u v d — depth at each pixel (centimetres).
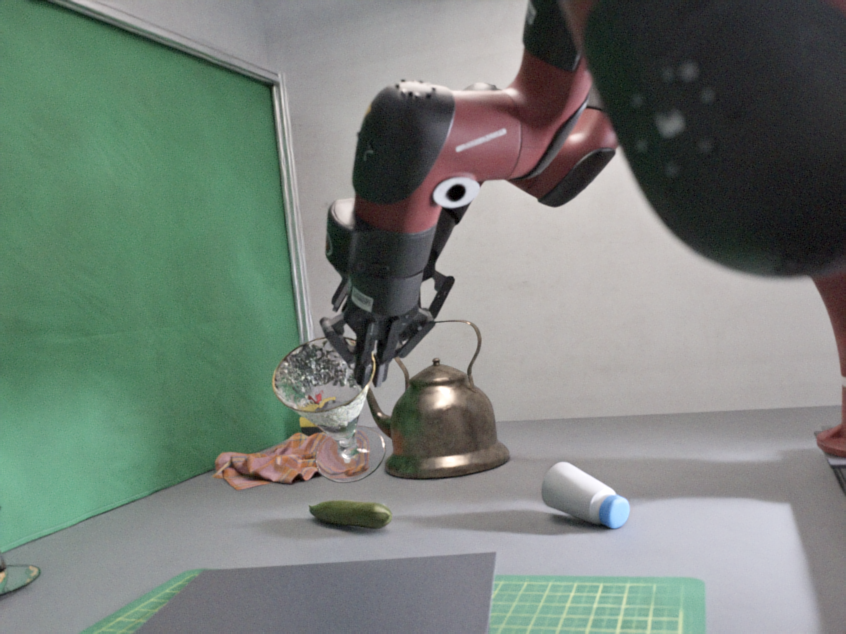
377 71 194.9
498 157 71.7
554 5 65.6
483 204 186.9
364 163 70.0
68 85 131.8
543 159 74.3
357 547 97.2
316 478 139.3
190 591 85.1
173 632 74.1
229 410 164.7
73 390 127.4
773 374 165.7
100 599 87.8
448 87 188.4
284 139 191.3
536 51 69.2
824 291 101.3
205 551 102.2
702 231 32.6
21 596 91.4
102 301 134.5
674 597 71.0
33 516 117.7
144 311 144.0
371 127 68.5
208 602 81.2
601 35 33.8
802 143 28.9
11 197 119.1
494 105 71.2
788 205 29.8
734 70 29.5
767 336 165.7
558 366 182.6
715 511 95.4
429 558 87.7
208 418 158.7
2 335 115.7
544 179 96.5
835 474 104.0
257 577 87.5
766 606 67.4
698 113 30.4
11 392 116.3
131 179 144.1
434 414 130.5
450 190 75.2
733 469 113.9
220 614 77.5
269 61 205.9
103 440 132.2
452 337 191.7
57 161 128.5
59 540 115.1
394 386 198.2
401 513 110.5
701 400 171.4
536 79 71.0
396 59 192.8
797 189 29.4
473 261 188.7
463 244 189.3
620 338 177.0
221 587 85.4
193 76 164.1
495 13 183.1
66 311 127.6
